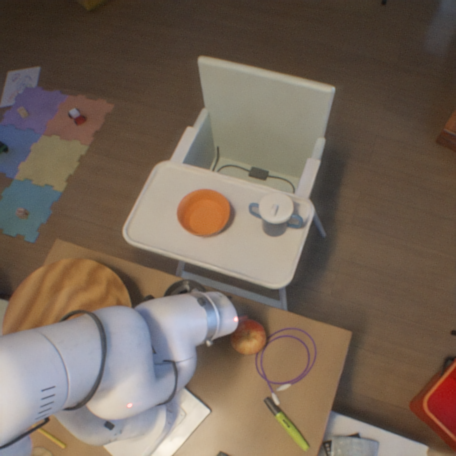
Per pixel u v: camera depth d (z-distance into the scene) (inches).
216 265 33.12
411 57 79.91
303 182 35.42
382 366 59.83
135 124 74.36
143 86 77.46
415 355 60.32
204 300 19.51
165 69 78.88
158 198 35.17
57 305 31.75
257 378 30.67
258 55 79.92
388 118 74.54
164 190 35.42
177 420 28.93
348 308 62.70
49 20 84.94
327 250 65.82
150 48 80.97
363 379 59.25
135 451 25.67
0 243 66.68
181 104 75.79
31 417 10.74
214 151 44.93
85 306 32.29
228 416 29.80
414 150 72.17
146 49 80.89
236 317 21.92
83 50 81.25
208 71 33.79
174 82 77.68
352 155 71.77
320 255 65.54
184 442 29.22
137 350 14.81
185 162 37.44
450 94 76.67
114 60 80.01
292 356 31.19
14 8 87.01
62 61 80.32
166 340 17.61
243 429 29.50
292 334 31.73
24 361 10.52
